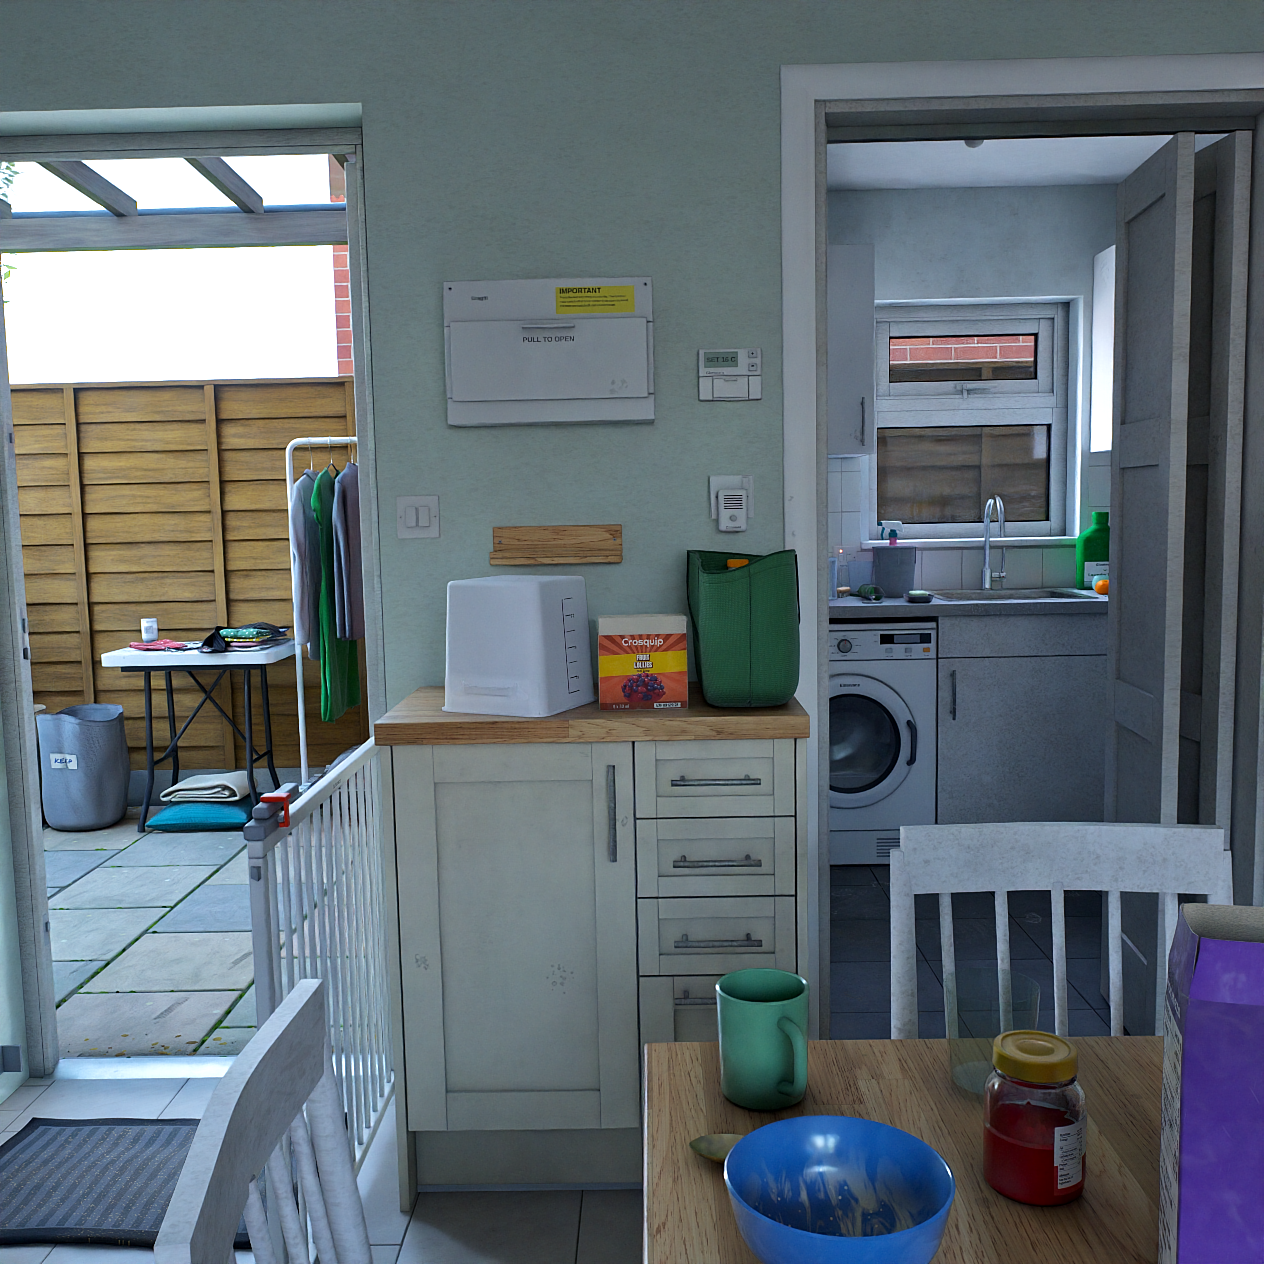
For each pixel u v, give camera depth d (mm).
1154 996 2643
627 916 2129
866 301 4220
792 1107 1025
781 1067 1013
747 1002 1008
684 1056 1124
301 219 4940
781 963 2134
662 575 2461
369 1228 2143
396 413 2434
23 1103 2628
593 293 2315
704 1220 866
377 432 2439
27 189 4911
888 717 4094
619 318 2312
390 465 2445
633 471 2440
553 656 2115
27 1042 2740
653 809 2109
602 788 2106
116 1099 2637
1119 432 2855
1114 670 2914
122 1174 2322
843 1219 843
